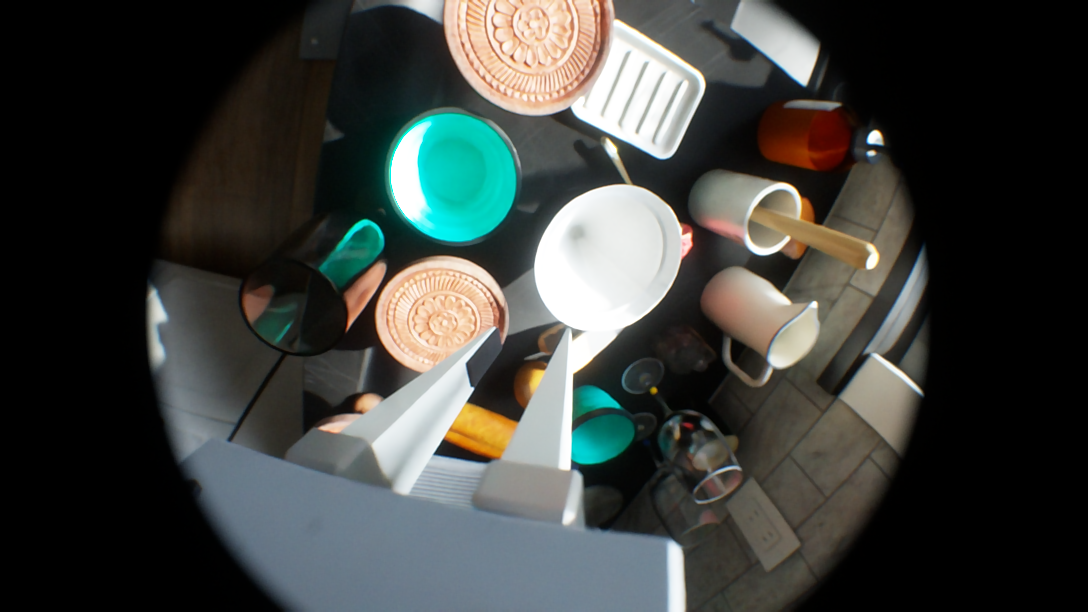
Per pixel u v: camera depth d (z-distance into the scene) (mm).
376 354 414
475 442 452
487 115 312
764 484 451
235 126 935
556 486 62
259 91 906
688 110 330
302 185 1077
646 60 307
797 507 398
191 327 818
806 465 403
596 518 683
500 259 385
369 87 281
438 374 116
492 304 308
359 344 403
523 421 87
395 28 261
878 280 365
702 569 502
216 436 606
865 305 376
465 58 213
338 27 867
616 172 362
